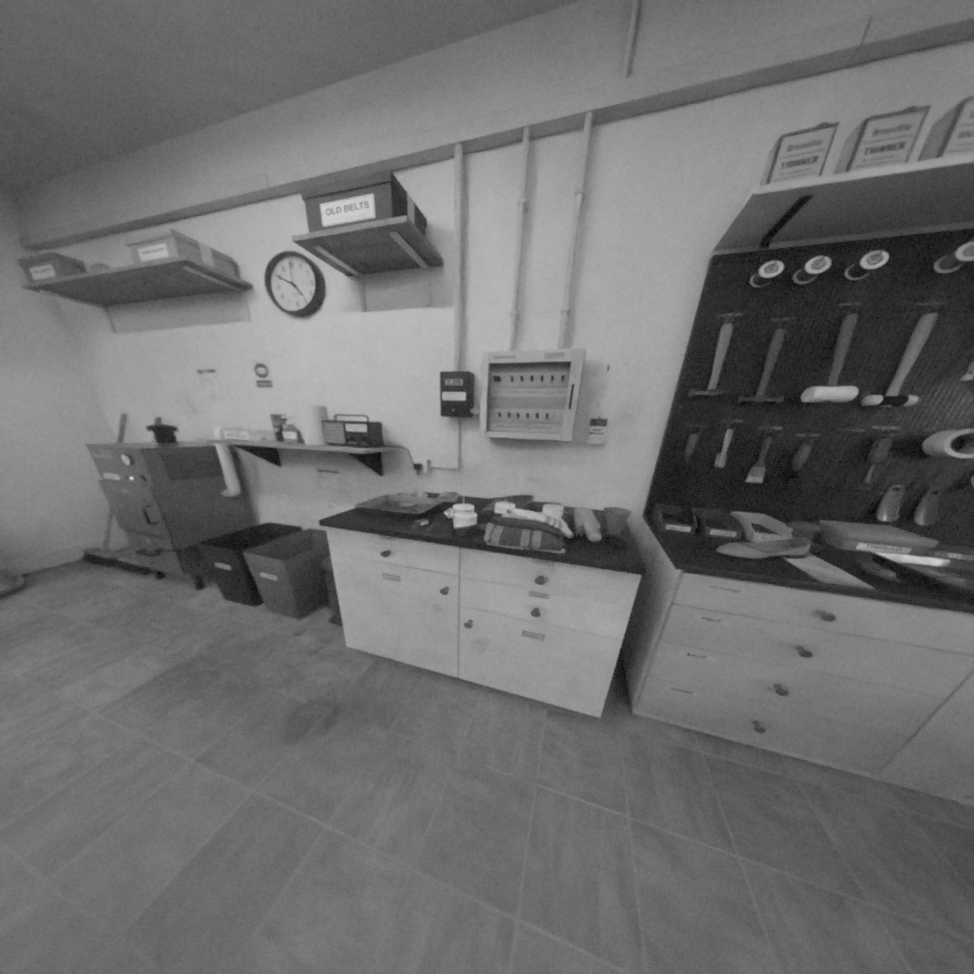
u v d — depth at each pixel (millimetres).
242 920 569
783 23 695
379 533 902
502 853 671
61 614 1410
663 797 784
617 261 930
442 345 1172
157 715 951
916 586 658
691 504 1084
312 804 744
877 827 738
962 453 810
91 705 976
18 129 1180
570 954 545
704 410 974
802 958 549
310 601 1459
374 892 608
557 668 910
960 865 677
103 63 947
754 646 747
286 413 1510
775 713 794
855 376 844
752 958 547
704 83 733
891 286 767
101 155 1286
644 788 802
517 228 944
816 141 651
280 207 1168
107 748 852
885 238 743
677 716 888
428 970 524
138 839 672
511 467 1264
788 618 700
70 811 715
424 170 992
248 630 1346
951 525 896
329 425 1251
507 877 635
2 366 1571
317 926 565
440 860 657
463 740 908
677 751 898
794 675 743
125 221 1341
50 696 1002
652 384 1016
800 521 931
